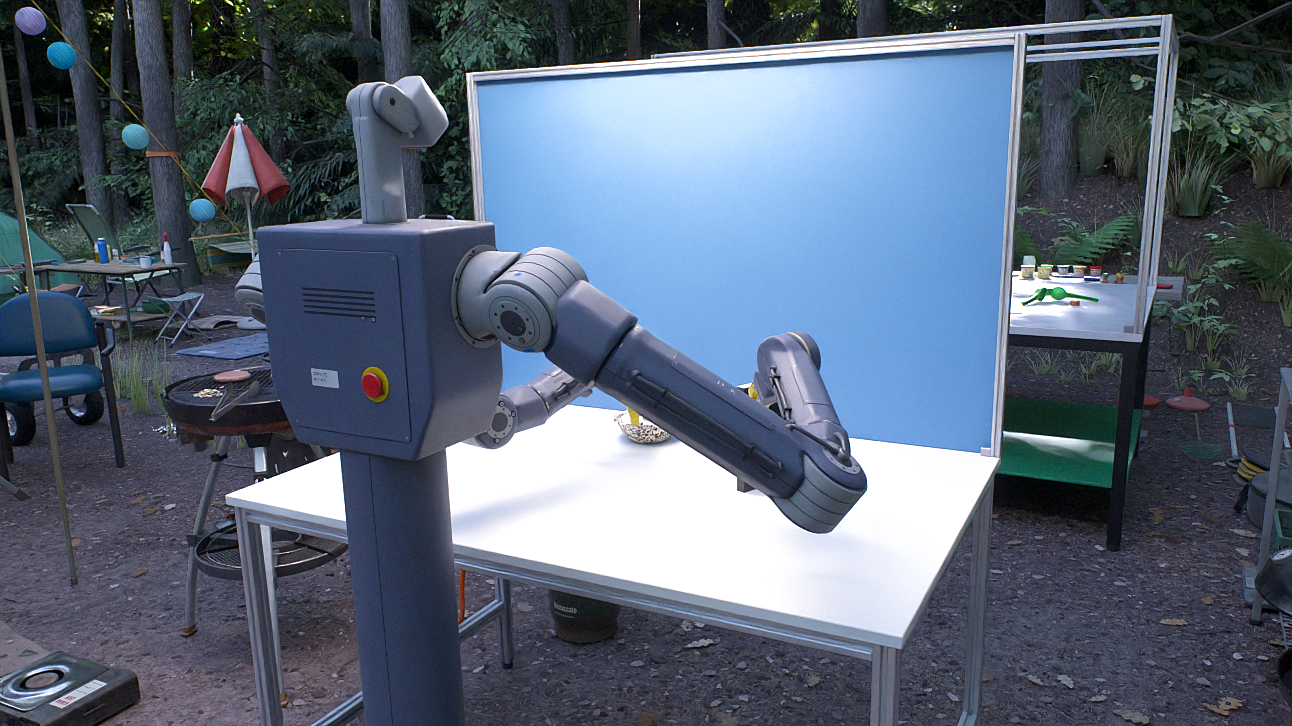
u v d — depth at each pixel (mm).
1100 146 6925
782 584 1499
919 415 2154
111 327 4812
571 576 1582
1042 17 12647
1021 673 2748
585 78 2372
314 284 1314
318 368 1343
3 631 3138
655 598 1525
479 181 2566
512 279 1226
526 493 1928
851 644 1389
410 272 1229
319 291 1312
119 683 2655
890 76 2035
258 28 13046
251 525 1973
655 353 1243
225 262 10951
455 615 1469
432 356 1248
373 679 1430
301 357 1355
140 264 8241
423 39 16535
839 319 2195
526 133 2484
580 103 2393
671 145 2302
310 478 2050
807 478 1241
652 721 2557
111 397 4729
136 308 8403
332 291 1300
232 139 8342
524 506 1857
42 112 16487
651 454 2155
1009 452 3961
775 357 1550
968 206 2015
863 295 2158
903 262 2102
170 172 11365
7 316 4807
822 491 1234
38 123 17058
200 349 7663
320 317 1321
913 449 2144
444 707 1457
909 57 2009
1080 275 5247
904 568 1545
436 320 1248
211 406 2586
